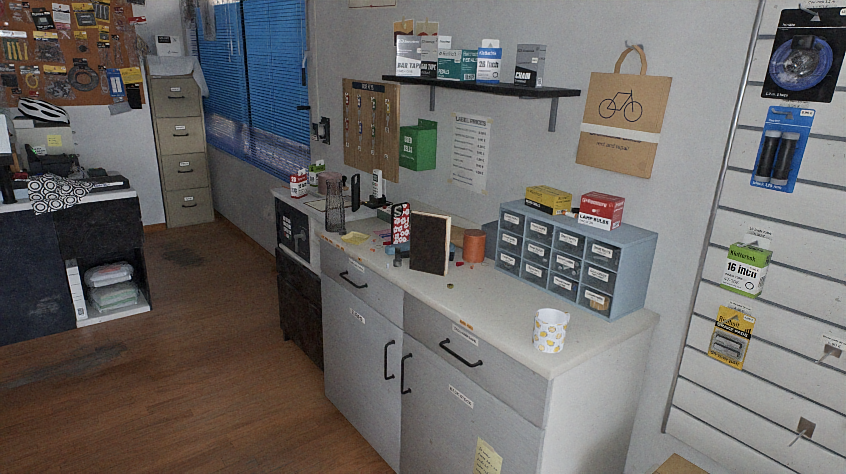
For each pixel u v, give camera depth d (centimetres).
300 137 346.2
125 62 410.6
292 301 269.6
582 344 132.5
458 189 212.8
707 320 137.7
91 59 396.7
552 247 155.1
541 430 130.0
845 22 103.5
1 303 275.4
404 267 175.7
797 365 122.4
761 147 119.3
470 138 201.4
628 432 163.2
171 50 436.1
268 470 206.0
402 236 193.8
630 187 151.5
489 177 197.2
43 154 345.6
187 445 217.3
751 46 117.9
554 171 172.4
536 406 129.2
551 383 125.6
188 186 469.9
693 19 129.7
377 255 185.1
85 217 288.1
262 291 356.1
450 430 161.5
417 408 175.0
